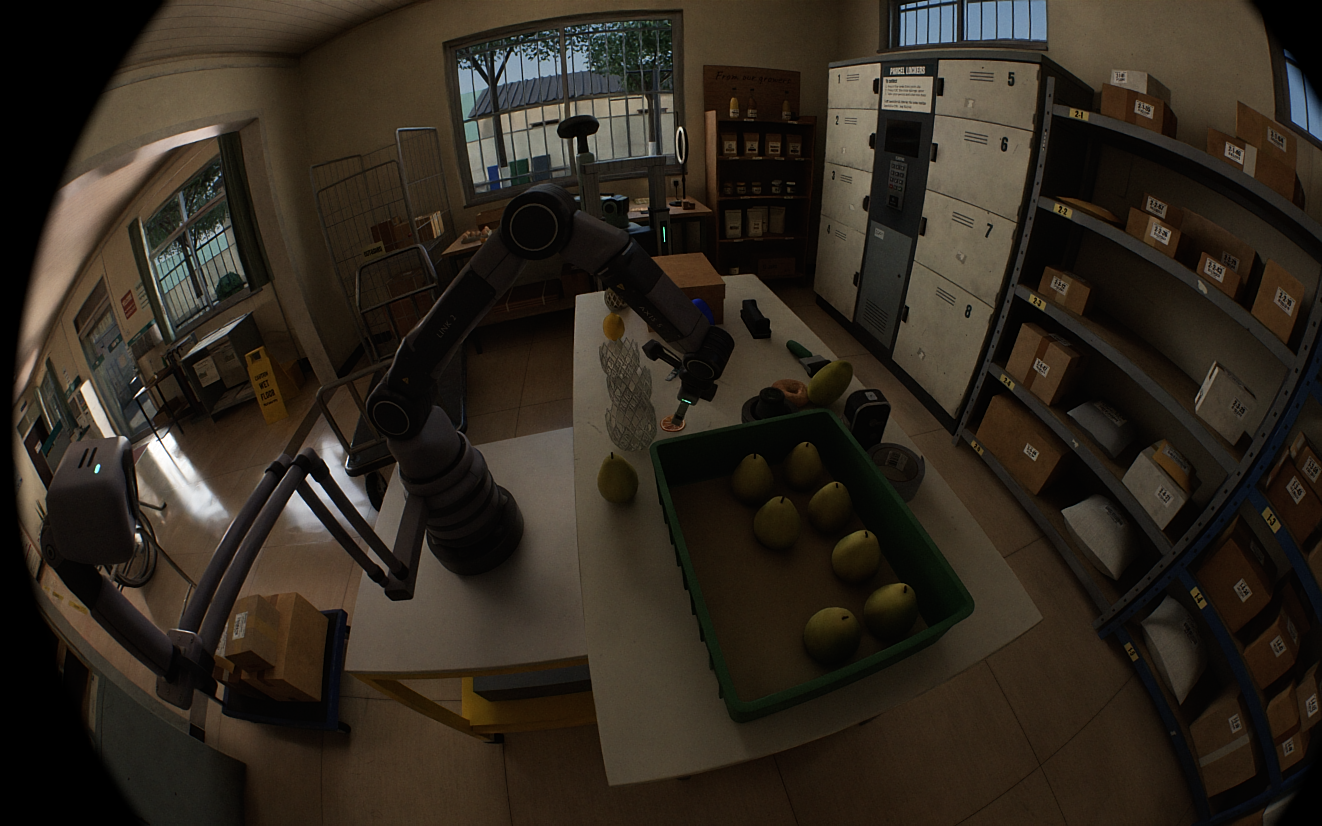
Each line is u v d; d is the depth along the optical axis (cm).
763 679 45.5
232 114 83.4
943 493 68.1
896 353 232.0
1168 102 47.0
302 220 193.5
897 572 55.8
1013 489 158.2
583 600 54.7
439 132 221.5
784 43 237.8
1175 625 76.3
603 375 98.2
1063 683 97.4
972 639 47.0
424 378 49.2
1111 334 107.2
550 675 88.5
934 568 47.5
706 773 93.8
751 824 81.1
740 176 307.3
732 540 61.9
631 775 36.7
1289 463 33.5
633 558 60.3
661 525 65.0
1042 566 136.9
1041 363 136.1
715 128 251.5
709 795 88.5
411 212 192.7
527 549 74.3
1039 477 147.0
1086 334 109.3
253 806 41.2
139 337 145.7
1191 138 53.3
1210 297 56.2
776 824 80.7
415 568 50.1
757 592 55.1
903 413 216.8
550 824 78.1
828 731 40.3
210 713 60.3
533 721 86.5
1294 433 39.9
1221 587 56.0
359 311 188.5
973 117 125.1
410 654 55.1
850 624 42.6
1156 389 83.6
